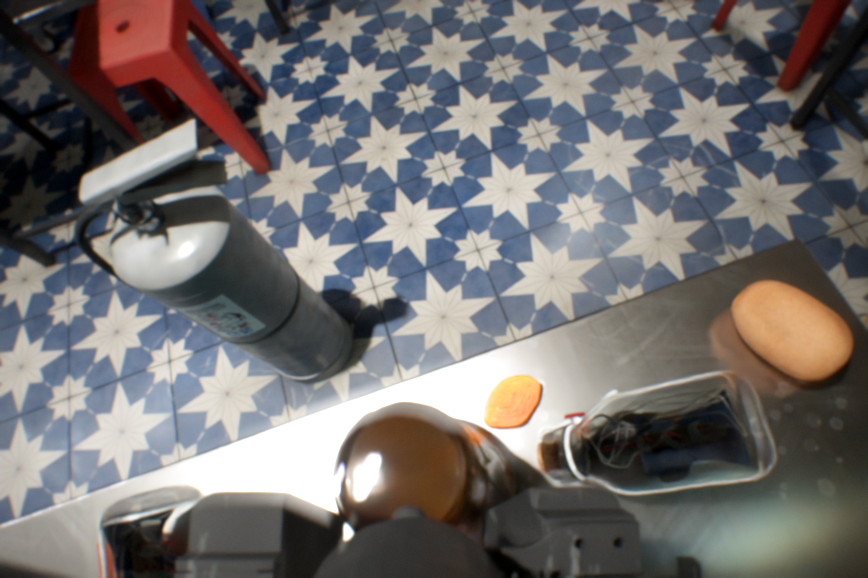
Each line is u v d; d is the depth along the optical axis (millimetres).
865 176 1295
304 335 1064
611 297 1261
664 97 1478
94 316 1448
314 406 1255
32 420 1345
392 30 1743
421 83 1627
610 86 1520
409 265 1373
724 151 1380
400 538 117
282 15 1855
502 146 1486
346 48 1739
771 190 1316
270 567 147
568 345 349
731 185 1337
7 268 1564
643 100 1483
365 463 218
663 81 1501
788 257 352
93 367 1383
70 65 1198
